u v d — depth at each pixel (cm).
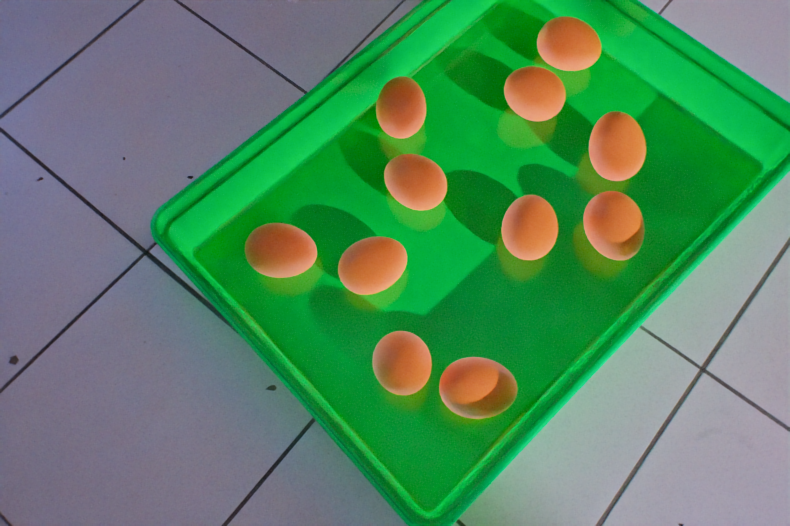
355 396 51.5
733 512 47.8
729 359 51.9
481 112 60.9
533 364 52.0
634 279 54.3
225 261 56.2
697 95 58.2
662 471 49.0
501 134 60.0
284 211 57.8
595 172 58.2
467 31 64.4
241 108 62.4
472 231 56.5
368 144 60.1
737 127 57.3
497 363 49.0
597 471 49.1
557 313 53.5
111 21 66.7
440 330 53.3
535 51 63.3
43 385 53.1
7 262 57.2
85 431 51.6
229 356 53.4
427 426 50.5
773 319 52.9
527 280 54.6
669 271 52.3
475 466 49.1
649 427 50.2
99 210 58.8
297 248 52.3
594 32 59.6
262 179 57.2
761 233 55.7
